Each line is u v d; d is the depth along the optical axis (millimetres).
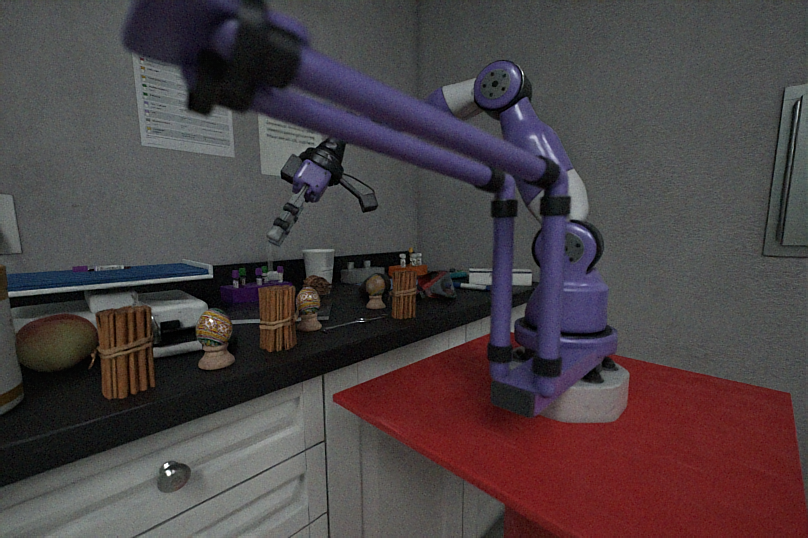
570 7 1062
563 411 398
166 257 902
